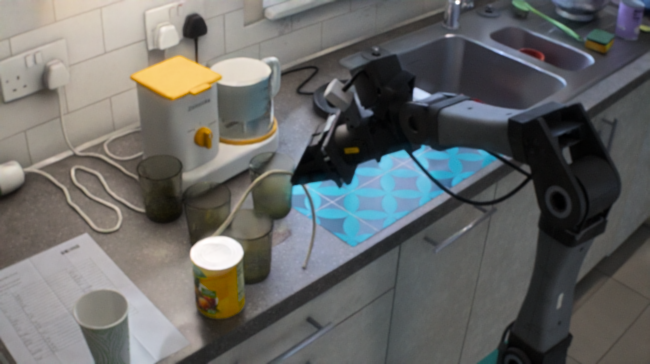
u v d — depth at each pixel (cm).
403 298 152.3
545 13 225.6
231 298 113.3
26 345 107.7
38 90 140.1
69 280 120.3
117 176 145.6
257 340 122.6
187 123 132.7
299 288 121.2
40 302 115.6
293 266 125.6
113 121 156.7
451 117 92.4
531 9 218.4
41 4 132.2
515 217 174.9
